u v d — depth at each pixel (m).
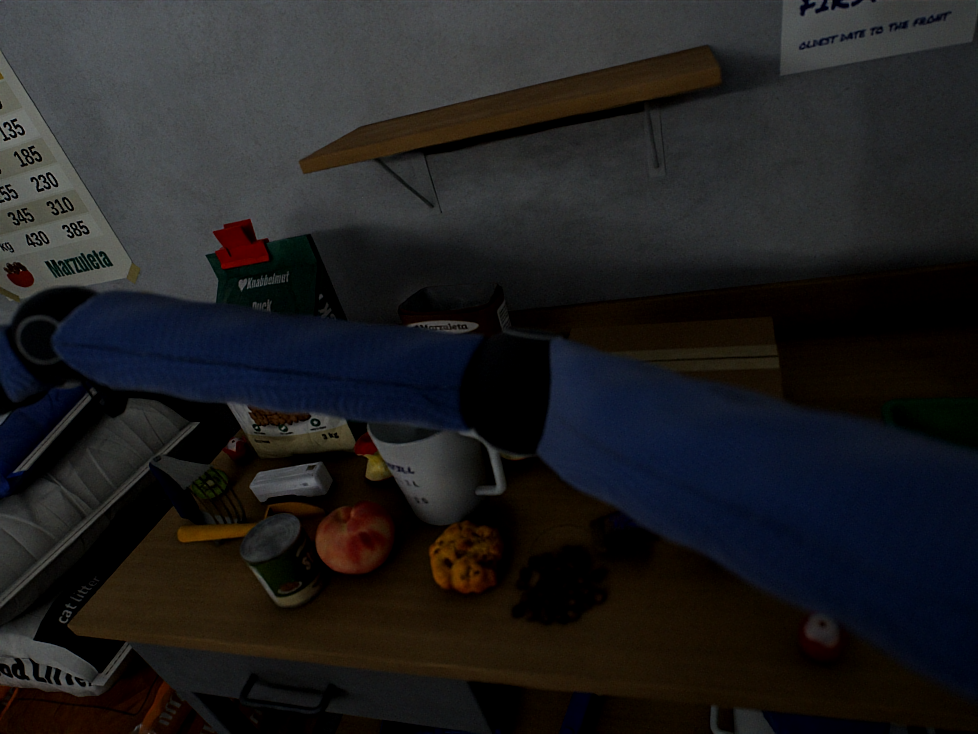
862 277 0.849
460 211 0.965
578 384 0.434
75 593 0.984
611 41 0.777
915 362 0.800
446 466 0.705
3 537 0.879
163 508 1.136
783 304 0.899
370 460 0.853
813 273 0.887
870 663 0.498
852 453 0.280
